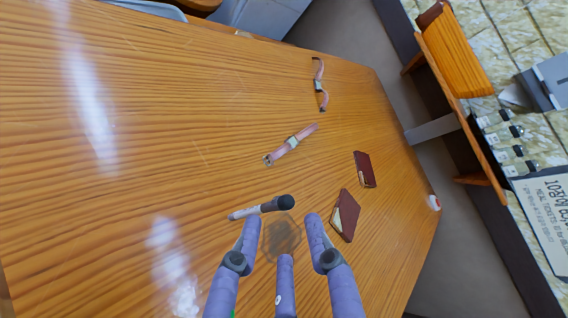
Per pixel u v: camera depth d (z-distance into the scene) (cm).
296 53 52.3
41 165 18.1
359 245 42.1
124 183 21.3
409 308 108.0
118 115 23.0
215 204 26.4
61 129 19.7
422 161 88.3
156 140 24.6
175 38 31.1
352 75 71.4
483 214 76.7
